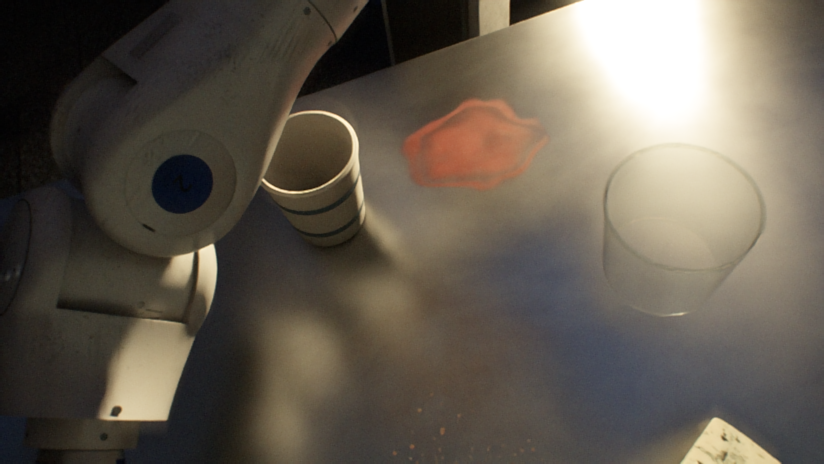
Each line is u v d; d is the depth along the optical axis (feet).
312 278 1.622
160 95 1.035
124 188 1.040
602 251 1.570
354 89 1.927
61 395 1.063
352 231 1.648
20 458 1.474
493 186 1.699
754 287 1.482
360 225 1.671
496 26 2.687
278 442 1.426
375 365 1.490
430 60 1.952
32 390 1.060
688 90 1.786
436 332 1.513
